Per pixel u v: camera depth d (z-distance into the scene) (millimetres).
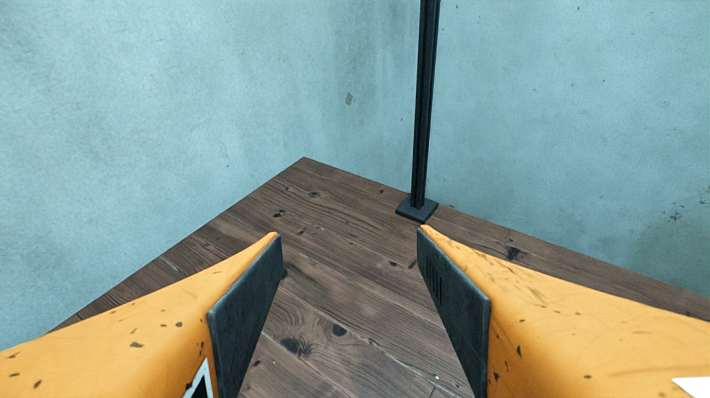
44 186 536
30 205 529
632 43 1008
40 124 508
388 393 424
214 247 636
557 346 51
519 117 1305
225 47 695
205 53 667
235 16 690
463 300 81
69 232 583
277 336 491
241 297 86
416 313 506
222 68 705
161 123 644
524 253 580
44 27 477
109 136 584
